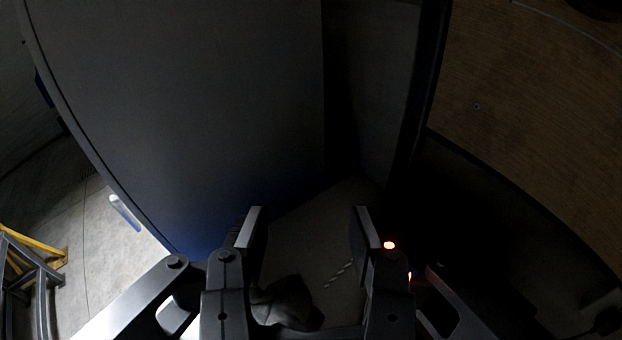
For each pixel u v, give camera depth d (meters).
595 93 0.105
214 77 0.343
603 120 0.105
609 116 0.098
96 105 0.253
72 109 0.232
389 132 0.620
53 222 1.531
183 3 0.250
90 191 1.791
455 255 0.380
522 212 0.367
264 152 0.495
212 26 0.294
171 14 0.251
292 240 0.440
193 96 0.340
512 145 0.212
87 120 0.254
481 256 0.504
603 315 0.108
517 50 0.161
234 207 0.534
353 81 0.639
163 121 0.332
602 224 0.125
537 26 0.130
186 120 0.355
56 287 1.094
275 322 0.303
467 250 0.542
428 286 0.071
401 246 0.410
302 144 0.550
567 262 0.283
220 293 0.059
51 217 1.574
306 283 0.379
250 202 0.557
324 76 0.733
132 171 0.341
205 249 0.555
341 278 0.380
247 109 0.413
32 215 1.596
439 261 0.073
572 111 0.134
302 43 0.396
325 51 0.668
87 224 1.515
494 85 0.203
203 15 0.277
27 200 1.766
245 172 0.495
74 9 0.167
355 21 0.518
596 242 0.134
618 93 0.081
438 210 0.586
